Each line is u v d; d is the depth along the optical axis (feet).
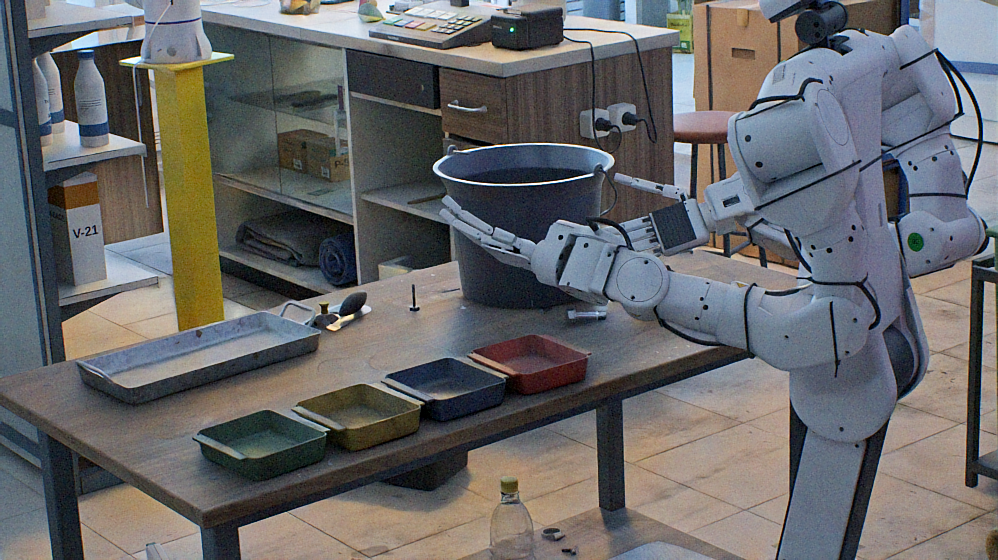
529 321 10.257
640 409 16.790
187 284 17.878
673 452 15.781
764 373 17.551
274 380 9.513
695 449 15.823
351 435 8.483
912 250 9.477
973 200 23.249
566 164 11.002
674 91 30.749
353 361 9.743
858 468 9.270
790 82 8.443
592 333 10.010
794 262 20.704
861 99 8.884
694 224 10.329
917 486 14.869
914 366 9.390
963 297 19.504
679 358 9.571
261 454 8.513
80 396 9.410
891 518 14.308
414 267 19.372
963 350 17.920
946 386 17.003
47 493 9.745
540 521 14.547
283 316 10.542
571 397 9.148
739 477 15.205
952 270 20.443
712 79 21.136
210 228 17.837
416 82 17.375
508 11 17.024
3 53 14.416
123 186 21.494
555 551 11.710
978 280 14.299
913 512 14.396
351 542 14.327
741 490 14.950
